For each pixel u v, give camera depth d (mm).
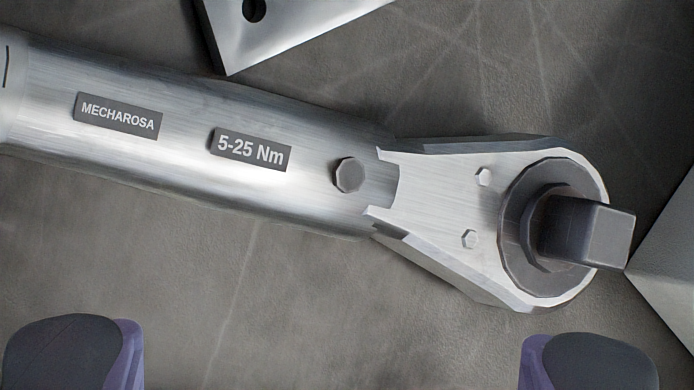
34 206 315
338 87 350
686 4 402
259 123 315
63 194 318
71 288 321
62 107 292
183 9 328
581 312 393
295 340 350
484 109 372
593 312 395
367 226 333
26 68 288
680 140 406
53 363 168
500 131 375
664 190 404
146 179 307
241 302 342
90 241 322
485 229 347
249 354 344
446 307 371
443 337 371
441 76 364
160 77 306
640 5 394
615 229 343
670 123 403
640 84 397
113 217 324
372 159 329
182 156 306
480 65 370
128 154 301
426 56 362
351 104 352
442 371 372
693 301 386
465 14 366
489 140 352
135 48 323
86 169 302
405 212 335
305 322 351
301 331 350
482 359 378
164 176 307
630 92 395
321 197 324
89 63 297
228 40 329
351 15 344
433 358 370
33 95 289
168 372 334
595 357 172
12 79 286
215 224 337
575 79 385
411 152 335
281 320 347
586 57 387
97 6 318
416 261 354
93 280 323
